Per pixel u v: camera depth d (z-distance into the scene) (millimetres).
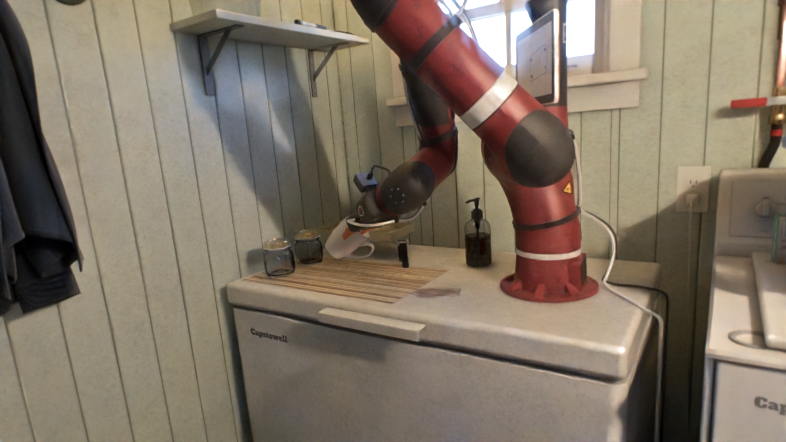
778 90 1070
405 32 780
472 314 986
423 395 1048
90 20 1071
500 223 1539
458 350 991
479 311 999
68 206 906
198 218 1319
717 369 674
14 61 841
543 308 988
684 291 1294
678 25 1179
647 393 1099
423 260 1420
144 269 1202
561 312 961
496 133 813
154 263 1223
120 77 1129
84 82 1067
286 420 1330
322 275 1342
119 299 1156
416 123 1124
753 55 1115
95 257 1107
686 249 1271
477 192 1560
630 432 888
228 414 1438
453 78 787
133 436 1204
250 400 1403
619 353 799
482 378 957
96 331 1117
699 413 1338
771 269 905
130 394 1191
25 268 931
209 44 1317
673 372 1352
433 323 989
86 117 1075
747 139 1153
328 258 1524
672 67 1204
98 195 1104
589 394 844
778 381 637
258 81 1462
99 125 1098
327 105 1720
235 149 1406
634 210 1320
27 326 1004
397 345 1058
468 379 975
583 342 832
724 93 1159
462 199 1595
